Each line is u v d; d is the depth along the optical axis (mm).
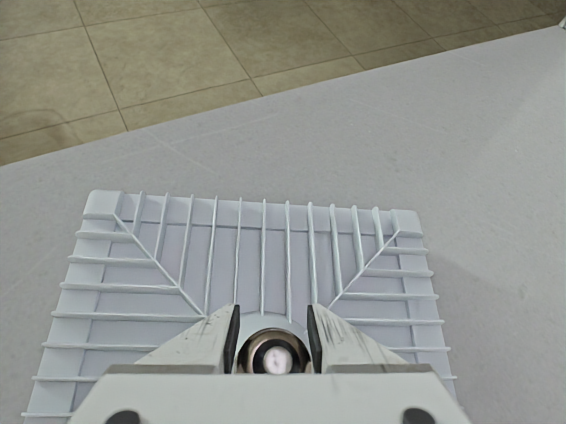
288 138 294
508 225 284
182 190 253
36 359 187
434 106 345
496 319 241
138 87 1510
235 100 1559
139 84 1519
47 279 208
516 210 294
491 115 353
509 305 248
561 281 265
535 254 274
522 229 285
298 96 321
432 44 2040
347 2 2126
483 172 310
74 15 1685
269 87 1635
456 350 225
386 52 1924
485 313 242
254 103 308
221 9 1888
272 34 1844
